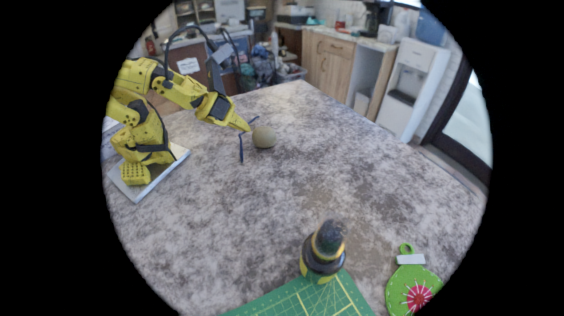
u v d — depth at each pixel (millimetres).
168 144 293
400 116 1453
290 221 246
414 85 1350
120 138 254
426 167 322
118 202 254
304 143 371
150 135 239
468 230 224
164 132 277
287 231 236
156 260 197
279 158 338
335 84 1819
